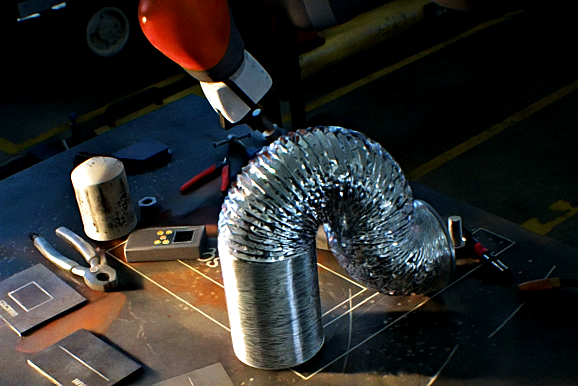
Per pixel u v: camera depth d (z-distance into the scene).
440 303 1.500
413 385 1.363
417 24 3.716
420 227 1.428
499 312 1.462
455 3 1.349
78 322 1.593
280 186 1.297
